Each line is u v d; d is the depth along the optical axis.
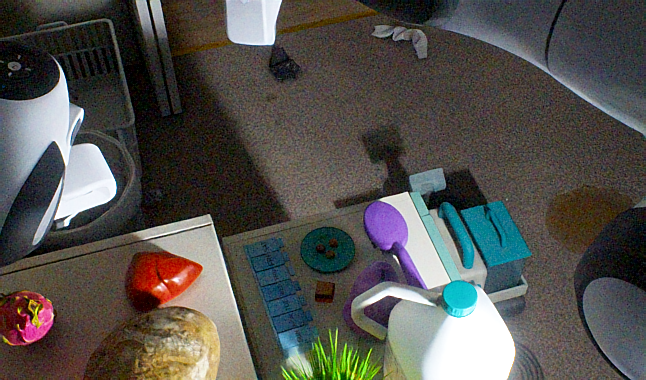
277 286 1.312
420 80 2.813
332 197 2.498
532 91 2.778
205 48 2.914
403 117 2.705
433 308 1.066
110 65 2.737
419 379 1.064
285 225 1.420
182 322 1.106
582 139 2.641
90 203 0.911
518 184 2.527
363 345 1.277
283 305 1.291
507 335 1.085
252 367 1.146
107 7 2.660
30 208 0.658
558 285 2.301
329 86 2.796
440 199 2.463
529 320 2.232
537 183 2.529
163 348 1.082
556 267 2.338
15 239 0.656
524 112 2.717
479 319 1.057
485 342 1.057
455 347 1.047
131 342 1.095
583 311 0.430
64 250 1.269
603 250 0.402
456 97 2.761
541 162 2.582
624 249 0.391
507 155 2.600
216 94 2.774
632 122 0.416
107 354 1.093
